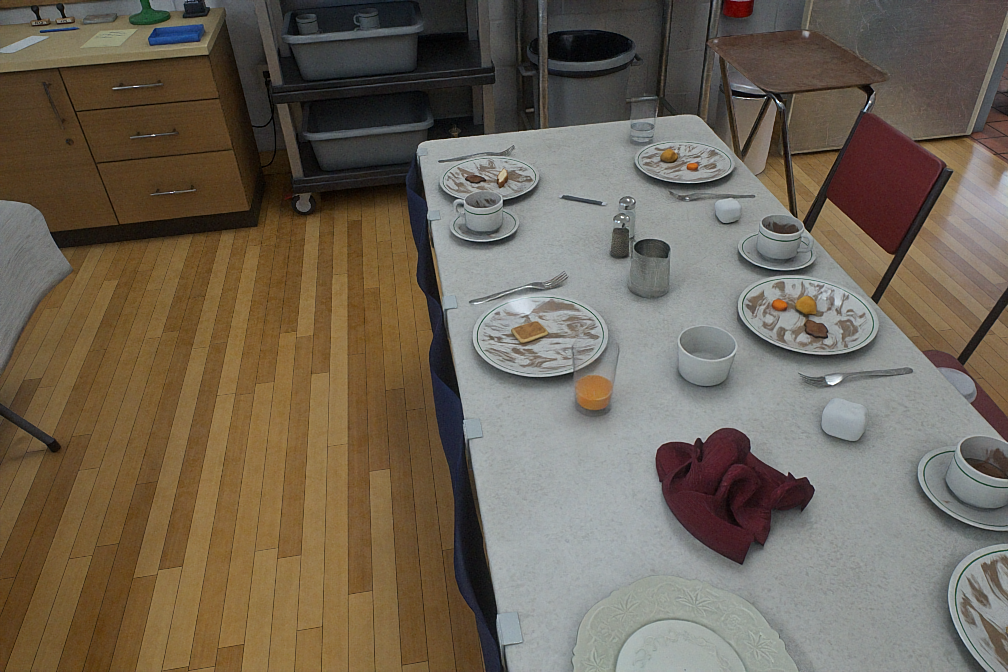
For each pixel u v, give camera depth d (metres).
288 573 1.853
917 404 1.172
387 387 2.373
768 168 3.448
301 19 3.000
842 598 0.917
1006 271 2.744
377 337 2.574
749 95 3.386
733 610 0.880
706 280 1.455
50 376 2.475
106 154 2.853
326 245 3.059
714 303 1.396
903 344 1.285
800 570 0.950
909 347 1.278
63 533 1.973
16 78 2.648
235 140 2.978
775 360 1.265
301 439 2.209
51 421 2.307
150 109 2.782
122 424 2.286
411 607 1.768
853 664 0.853
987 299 2.617
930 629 0.882
